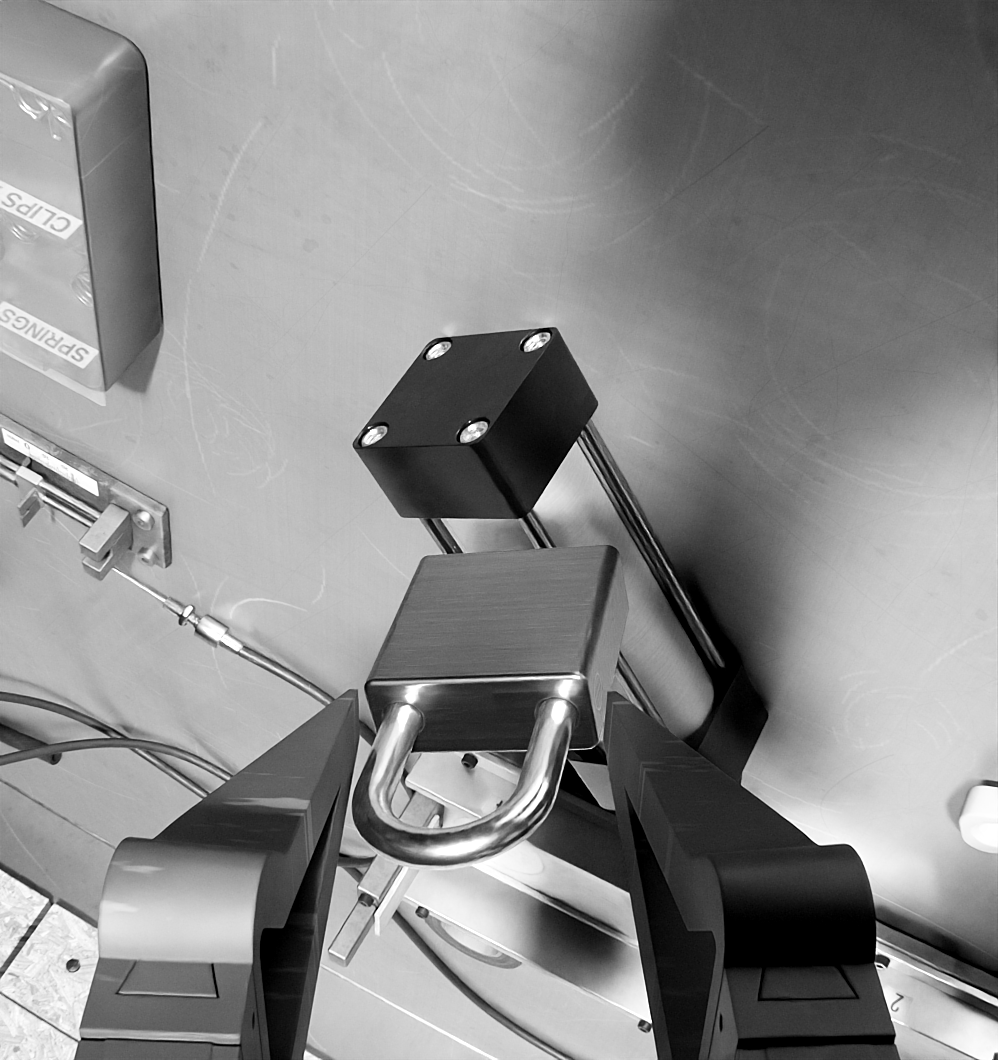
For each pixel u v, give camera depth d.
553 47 0.339
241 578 0.621
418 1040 0.988
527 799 0.230
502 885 0.695
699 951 0.218
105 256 0.440
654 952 0.217
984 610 0.413
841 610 0.444
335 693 0.661
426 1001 0.957
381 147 0.391
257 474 0.550
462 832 0.225
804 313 0.364
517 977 0.834
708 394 0.402
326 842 0.228
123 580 0.683
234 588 0.631
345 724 0.237
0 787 1.060
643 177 0.356
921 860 0.529
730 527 0.440
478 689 0.252
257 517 0.575
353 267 0.434
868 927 0.179
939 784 0.488
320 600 0.601
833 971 0.178
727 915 0.178
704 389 0.402
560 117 0.354
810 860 0.183
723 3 0.308
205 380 0.519
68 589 0.724
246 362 0.498
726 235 0.357
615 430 0.433
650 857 0.228
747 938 0.178
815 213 0.339
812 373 0.378
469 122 0.369
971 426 0.364
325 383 0.485
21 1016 0.953
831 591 0.440
